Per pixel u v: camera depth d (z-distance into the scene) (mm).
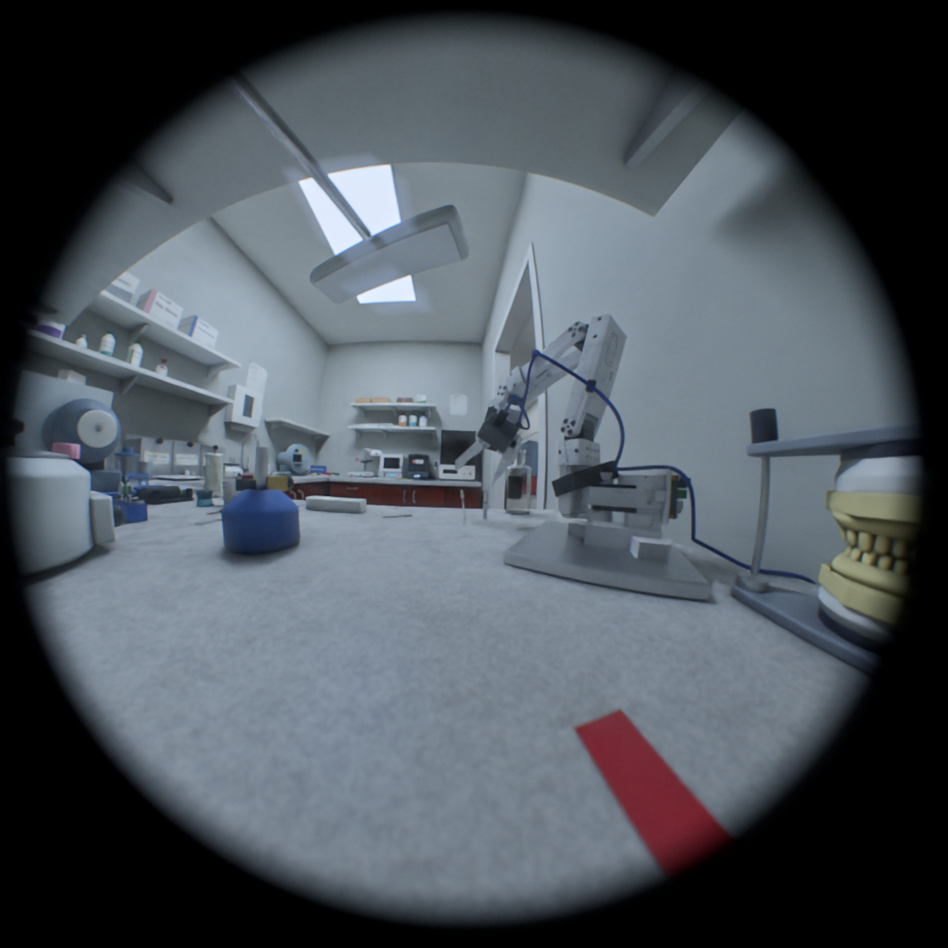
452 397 2584
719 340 169
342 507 372
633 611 99
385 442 2538
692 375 219
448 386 2584
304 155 70
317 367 2329
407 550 209
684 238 166
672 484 159
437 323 2217
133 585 55
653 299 259
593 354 186
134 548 87
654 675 54
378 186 737
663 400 277
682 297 206
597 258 375
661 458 286
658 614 91
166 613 53
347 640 80
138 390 532
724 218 101
